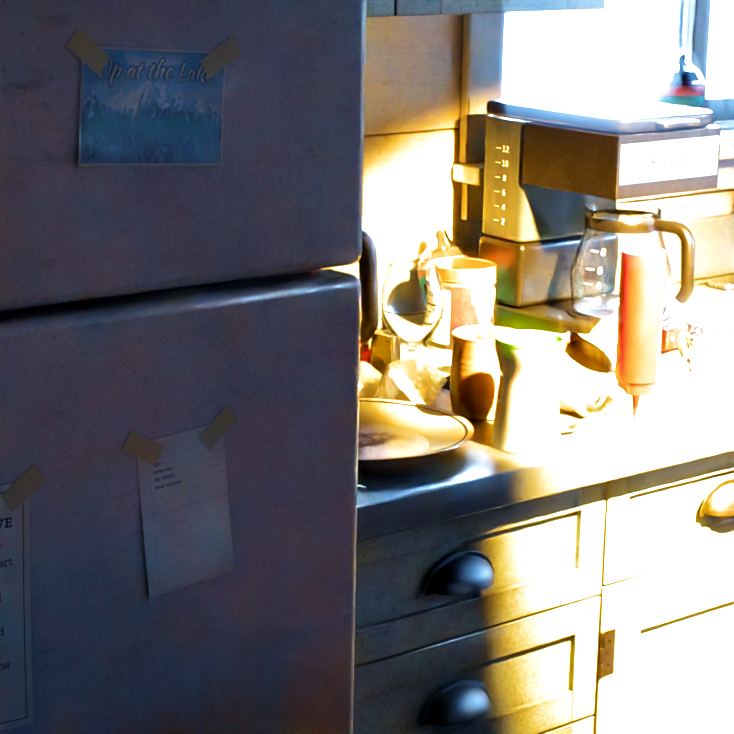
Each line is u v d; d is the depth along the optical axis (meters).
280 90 1.687
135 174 1.610
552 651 2.307
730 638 2.521
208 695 1.772
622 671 2.384
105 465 1.650
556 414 2.216
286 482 1.779
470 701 2.192
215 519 1.733
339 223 1.758
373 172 2.762
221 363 1.705
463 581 2.143
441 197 2.853
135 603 1.699
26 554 1.615
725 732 2.555
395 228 2.809
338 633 1.858
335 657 1.861
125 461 1.662
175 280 1.658
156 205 1.630
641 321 2.296
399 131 2.776
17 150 1.537
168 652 1.733
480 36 2.813
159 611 1.717
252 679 1.801
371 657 2.111
